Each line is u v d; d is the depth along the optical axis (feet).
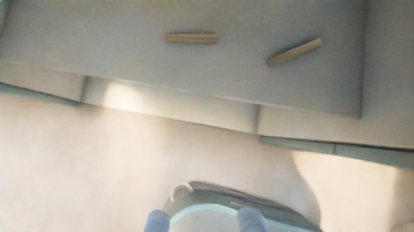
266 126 1.978
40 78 1.657
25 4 1.252
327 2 1.088
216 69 1.091
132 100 2.371
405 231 2.125
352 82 1.020
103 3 1.206
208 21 1.132
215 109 2.272
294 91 1.039
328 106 1.015
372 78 0.972
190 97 2.315
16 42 1.221
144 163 2.602
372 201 2.318
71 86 2.157
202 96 2.305
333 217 2.330
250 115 2.229
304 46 1.032
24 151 2.766
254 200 2.106
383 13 0.971
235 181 2.476
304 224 1.707
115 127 2.700
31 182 2.698
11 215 2.661
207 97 2.298
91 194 2.607
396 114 0.840
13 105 2.874
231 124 2.234
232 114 2.248
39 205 2.647
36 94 1.759
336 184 2.374
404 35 0.861
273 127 1.839
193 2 1.156
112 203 2.569
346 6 1.076
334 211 2.338
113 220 2.539
